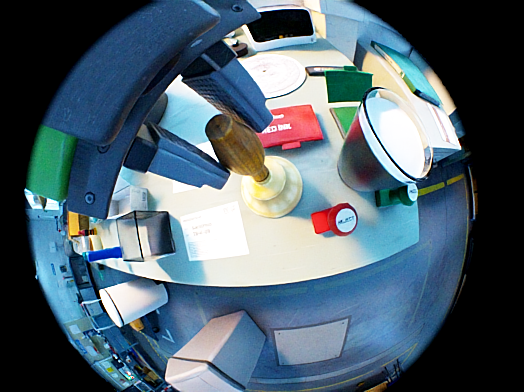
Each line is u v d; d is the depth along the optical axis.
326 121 0.193
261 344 0.839
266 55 0.220
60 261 1.264
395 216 0.159
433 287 0.462
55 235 1.294
